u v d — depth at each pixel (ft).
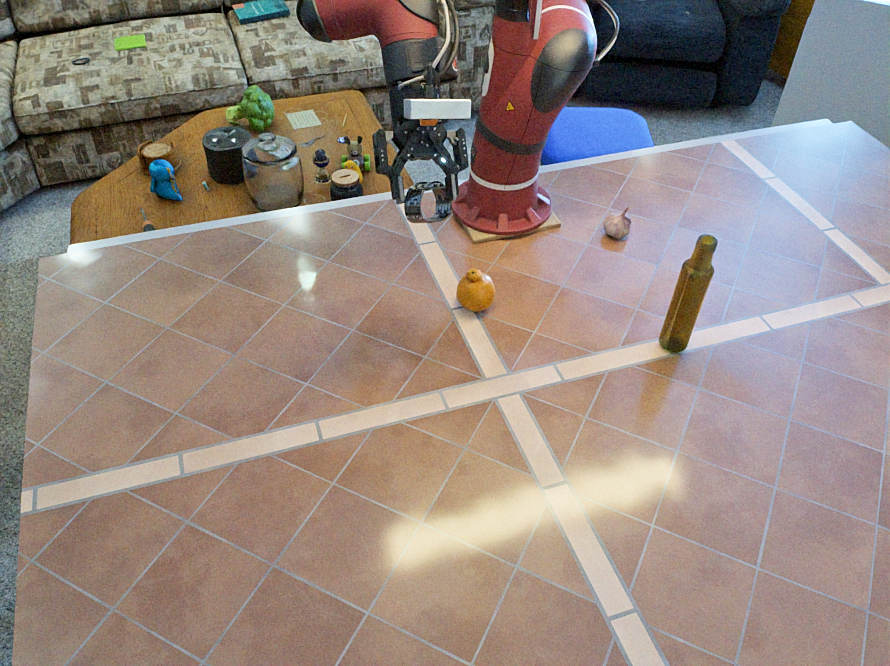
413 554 3.200
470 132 11.666
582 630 2.976
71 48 10.321
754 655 2.910
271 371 3.951
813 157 5.638
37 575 3.091
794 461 3.593
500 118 4.375
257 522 3.299
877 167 5.562
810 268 4.666
